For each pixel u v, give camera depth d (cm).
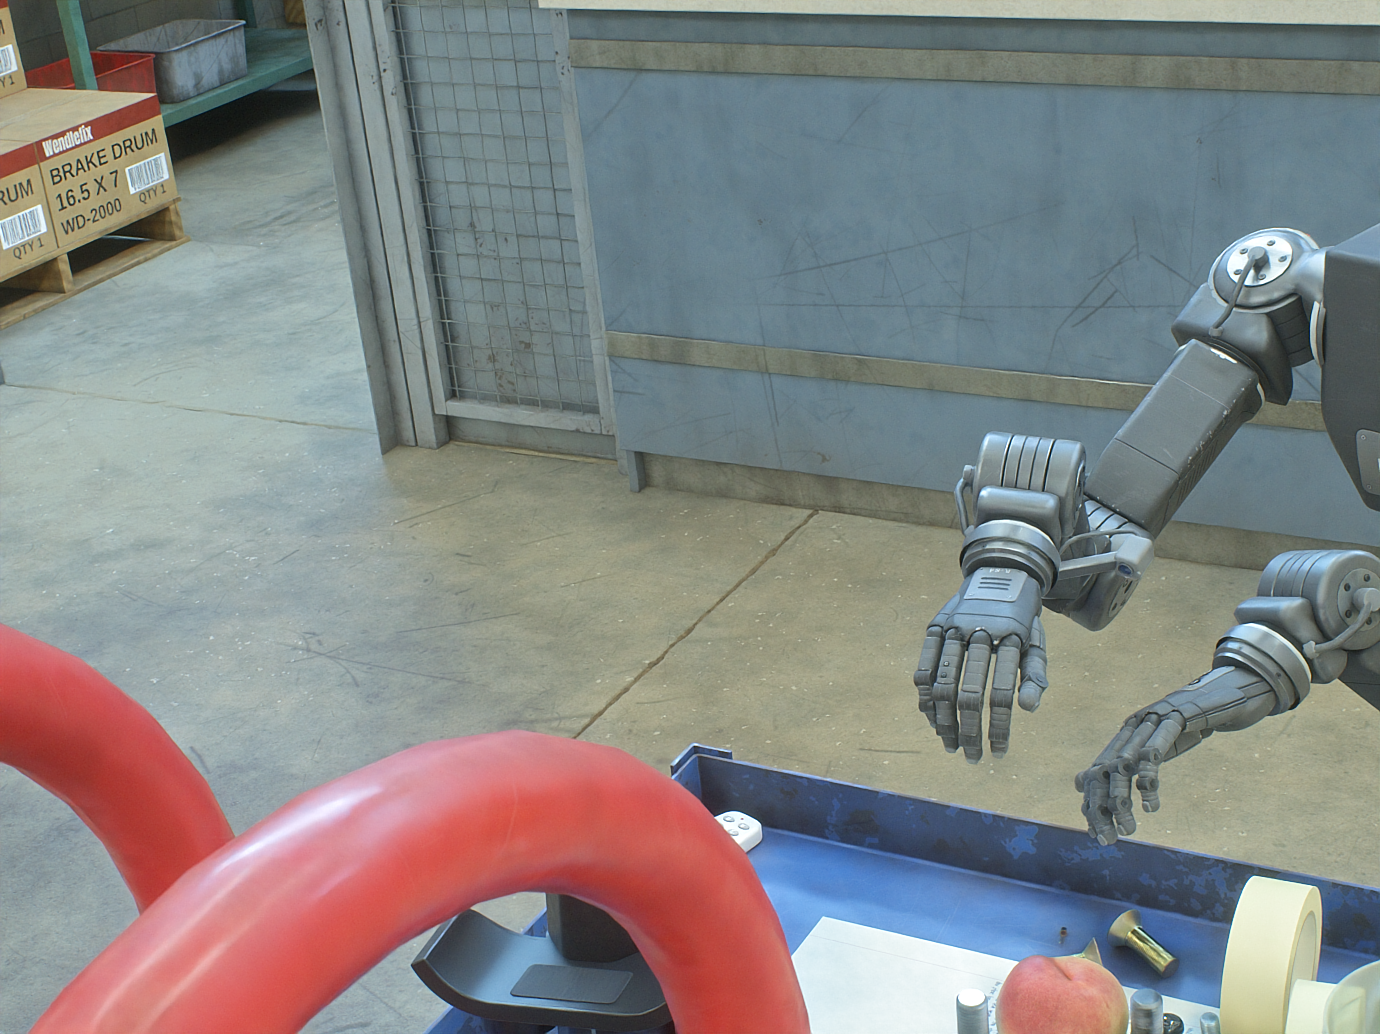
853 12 355.5
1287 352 186.6
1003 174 362.8
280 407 491.5
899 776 327.9
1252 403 183.0
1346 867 296.6
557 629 381.3
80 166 577.4
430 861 67.4
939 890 160.3
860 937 156.0
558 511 426.3
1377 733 326.4
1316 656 142.4
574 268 430.6
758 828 167.7
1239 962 134.9
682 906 83.9
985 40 354.3
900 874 162.6
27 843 333.6
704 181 390.8
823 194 380.5
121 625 398.7
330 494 444.3
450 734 351.7
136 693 374.3
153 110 598.4
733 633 373.9
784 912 159.6
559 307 436.4
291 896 62.8
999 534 143.8
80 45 618.1
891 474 398.4
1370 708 332.9
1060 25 347.3
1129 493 177.4
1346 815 307.8
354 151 436.7
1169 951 151.3
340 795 67.1
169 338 541.8
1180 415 179.9
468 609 391.5
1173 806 313.8
